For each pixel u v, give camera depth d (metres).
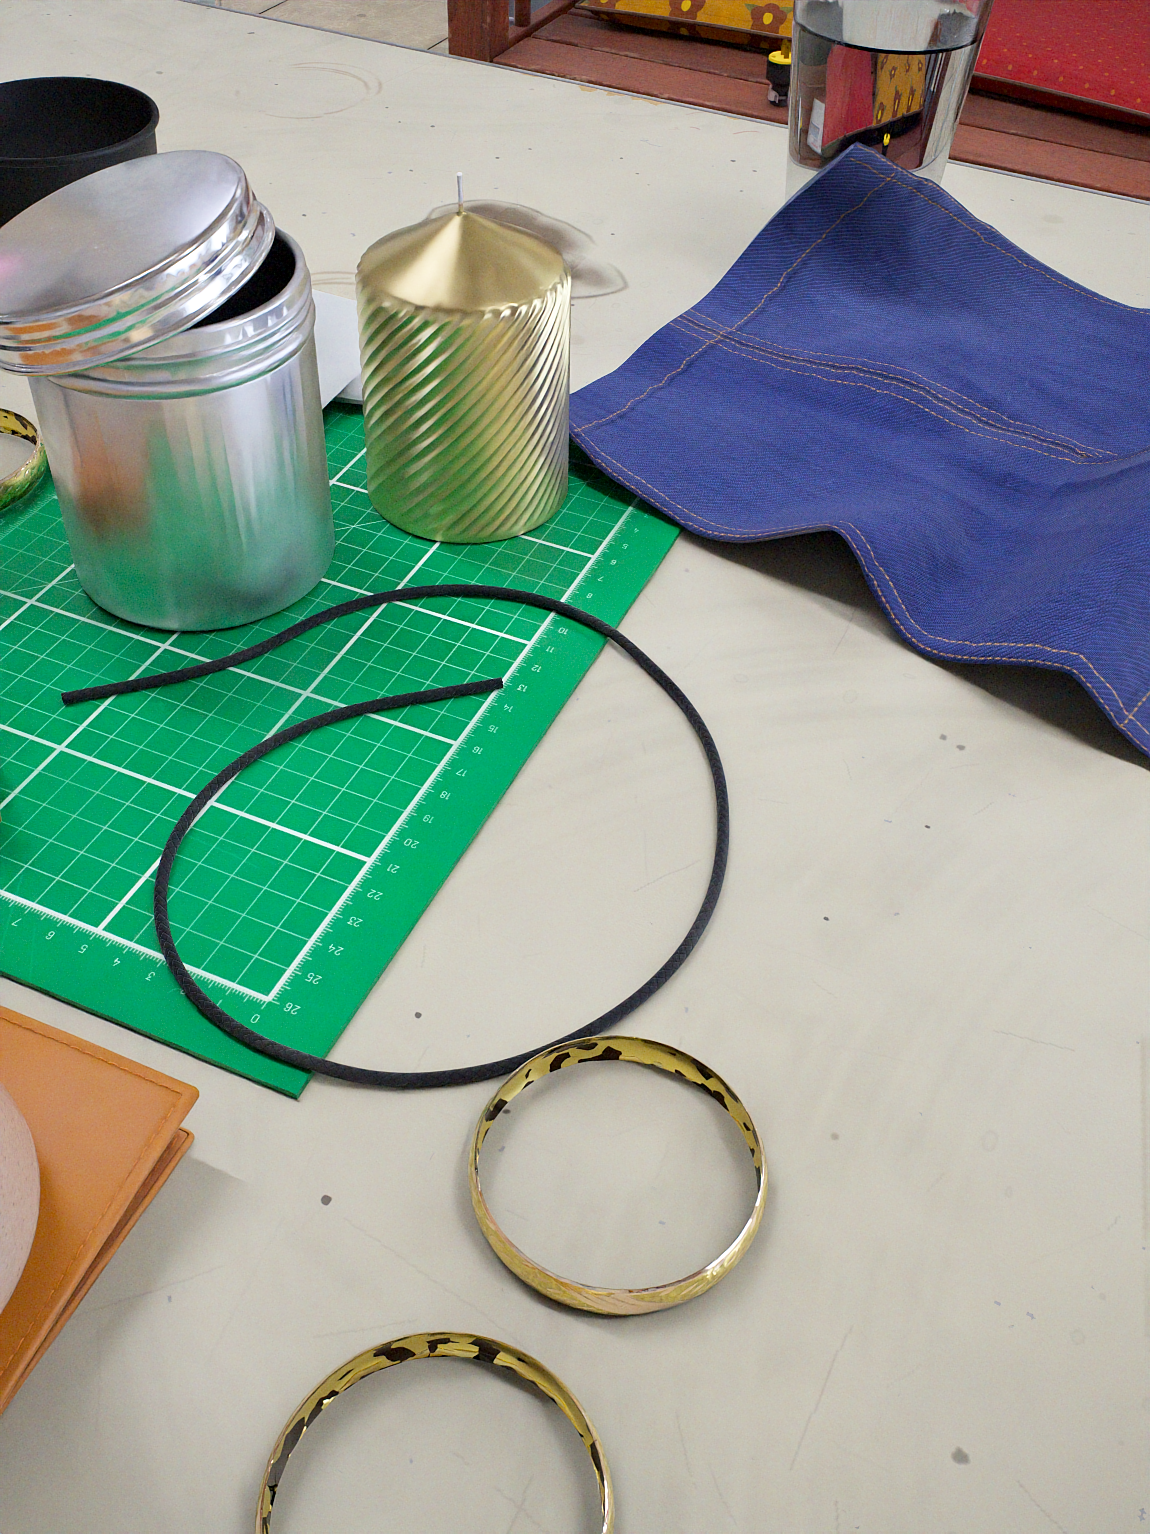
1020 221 0.697
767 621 0.475
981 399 0.565
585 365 0.588
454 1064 0.350
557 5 2.039
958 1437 0.291
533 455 0.483
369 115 0.766
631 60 1.880
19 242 0.417
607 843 0.403
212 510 0.428
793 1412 0.294
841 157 0.594
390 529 0.501
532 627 0.465
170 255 0.382
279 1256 0.314
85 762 0.416
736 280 0.621
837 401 0.565
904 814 0.414
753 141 0.756
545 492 0.497
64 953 0.368
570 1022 0.360
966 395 0.565
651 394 0.565
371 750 0.423
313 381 0.437
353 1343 0.301
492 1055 0.352
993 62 1.792
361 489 0.517
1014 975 0.374
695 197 0.705
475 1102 0.343
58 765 0.415
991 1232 0.323
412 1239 0.318
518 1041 0.356
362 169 0.717
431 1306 0.307
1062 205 0.711
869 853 0.403
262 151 0.729
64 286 0.387
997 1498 0.283
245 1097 0.342
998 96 1.832
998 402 0.566
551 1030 0.358
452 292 0.442
